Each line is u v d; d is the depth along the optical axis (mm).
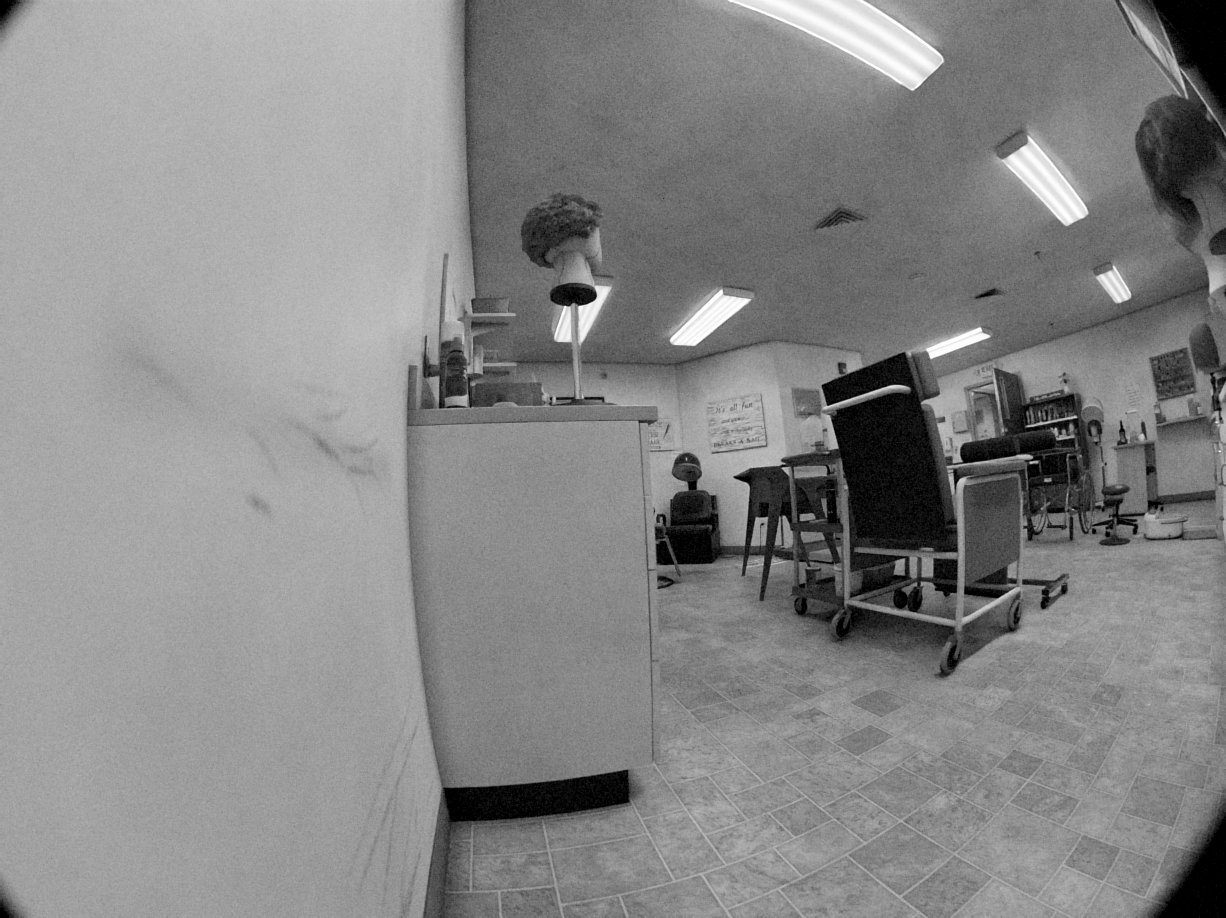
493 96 1397
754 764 860
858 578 1771
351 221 403
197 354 172
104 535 102
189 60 91
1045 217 1546
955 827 417
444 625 754
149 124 88
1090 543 1802
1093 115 611
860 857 455
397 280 660
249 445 235
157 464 142
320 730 280
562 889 515
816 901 390
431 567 762
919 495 1244
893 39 831
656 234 2576
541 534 808
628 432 862
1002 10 464
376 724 425
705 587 3136
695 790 796
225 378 203
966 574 1068
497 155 1781
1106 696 470
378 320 561
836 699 1100
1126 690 427
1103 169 869
